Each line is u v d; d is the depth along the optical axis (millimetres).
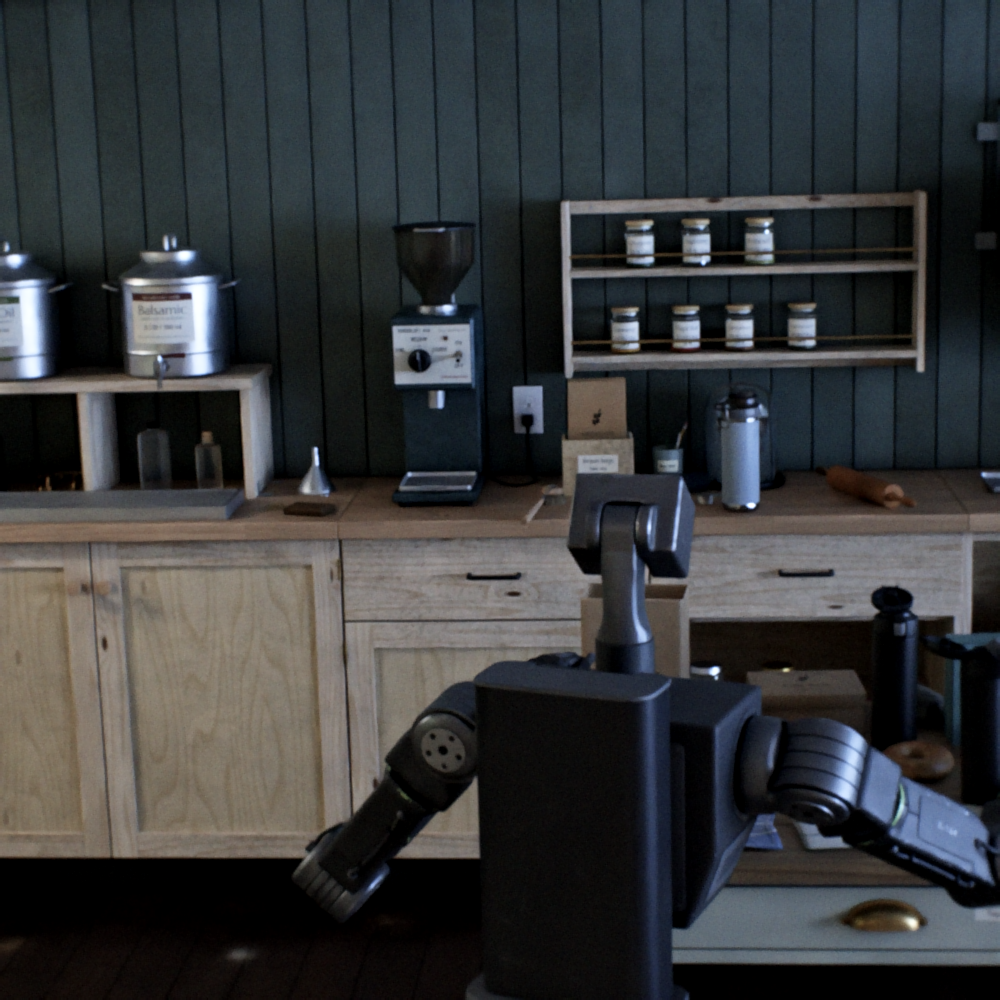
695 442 4881
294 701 4598
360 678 4566
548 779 2089
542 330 4855
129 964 4377
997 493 4547
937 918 2648
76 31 4795
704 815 2151
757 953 2679
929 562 4407
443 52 4737
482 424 4799
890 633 2968
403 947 4420
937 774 2893
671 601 3120
